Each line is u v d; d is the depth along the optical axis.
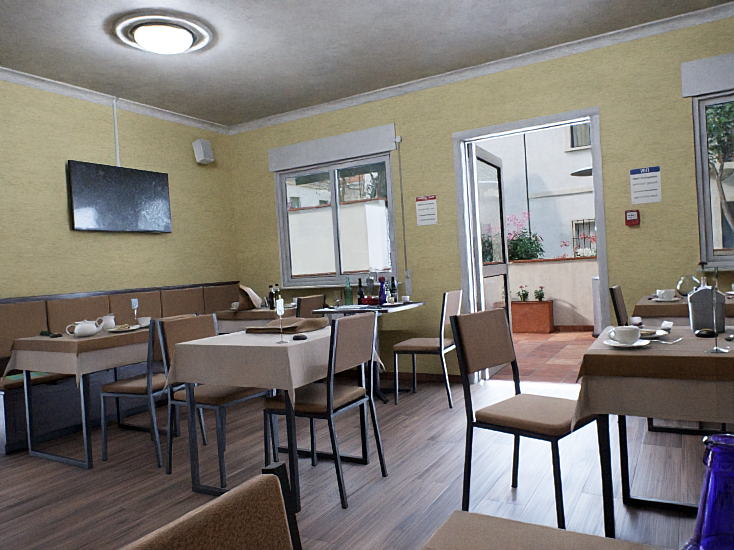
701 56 3.843
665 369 1.658
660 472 2.651
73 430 4.002
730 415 1.581
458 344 2.288
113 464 3.261
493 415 2.192
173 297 5.238
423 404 4.204
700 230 3.915
